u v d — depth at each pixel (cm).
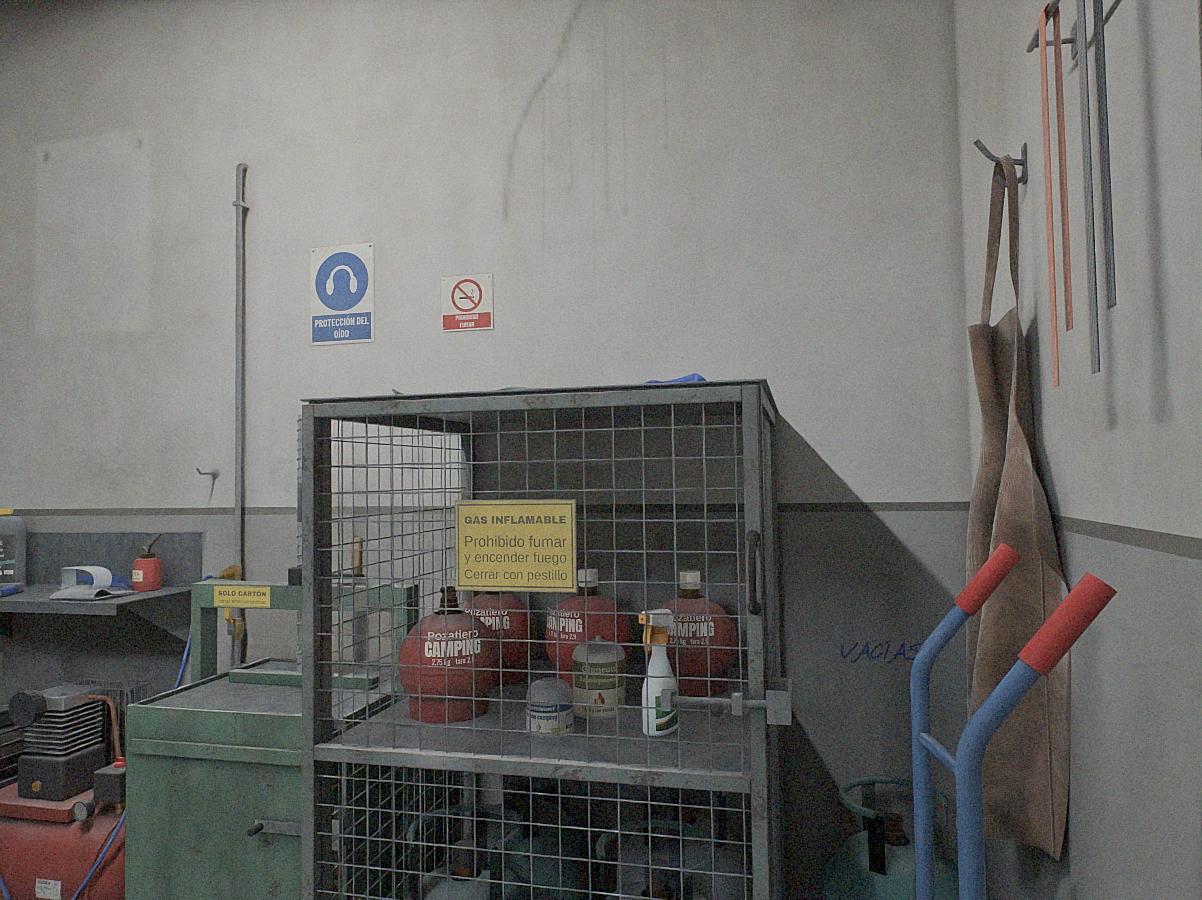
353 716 155.9
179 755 172.3
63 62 251.4
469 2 218.7
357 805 169.6
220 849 170.4
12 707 202.0
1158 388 86.6
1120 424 97.1
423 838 198.1
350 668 212.3
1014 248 131.5
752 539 121.0
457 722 154.4
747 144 199.2
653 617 144.5
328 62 228.6
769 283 196.6
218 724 171.7
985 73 159.9
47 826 201.5
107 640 239.0
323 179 227.5
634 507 202.5
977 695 126.0
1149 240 87.8
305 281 227.6
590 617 176.6
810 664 190.8
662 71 205.1
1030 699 124.7
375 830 176.4
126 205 243.5
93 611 204.3
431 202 219.2
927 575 185.4
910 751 184.8
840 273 192.6
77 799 205.2
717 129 201.1
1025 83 132.8
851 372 191.2
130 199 243.2
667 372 201.8
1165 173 83.6
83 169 247.9
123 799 200.0
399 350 219.8
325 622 144.7
